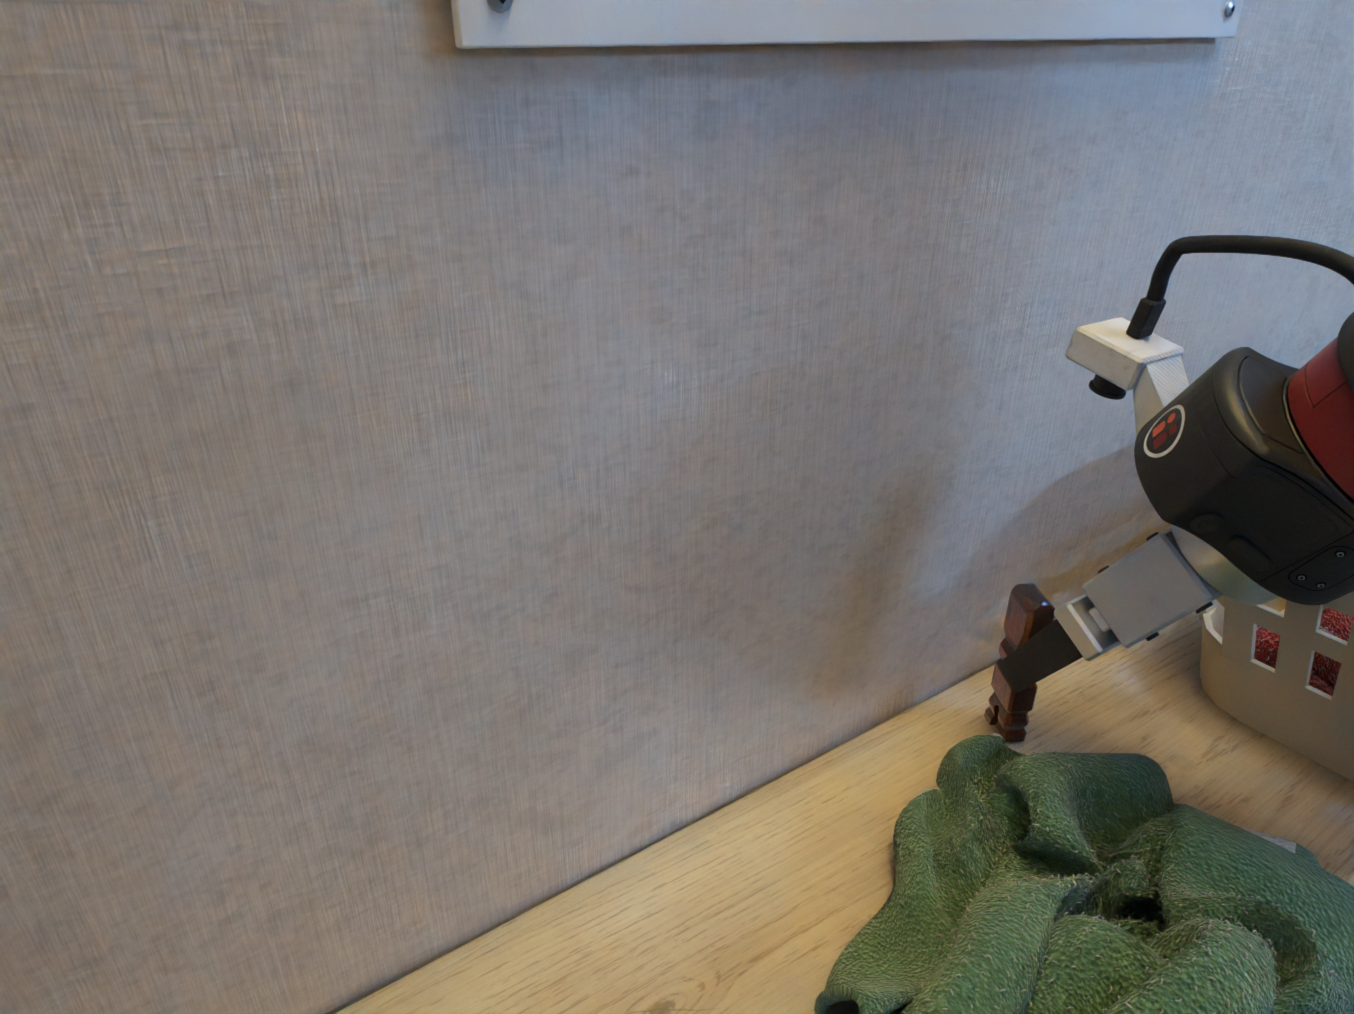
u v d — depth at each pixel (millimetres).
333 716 337
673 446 379
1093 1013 348
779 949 417
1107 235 495
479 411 323
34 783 285
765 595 450
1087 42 427
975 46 389
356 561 318
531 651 379
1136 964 351
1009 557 568
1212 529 365
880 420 448
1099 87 444
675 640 425
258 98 249
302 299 275
